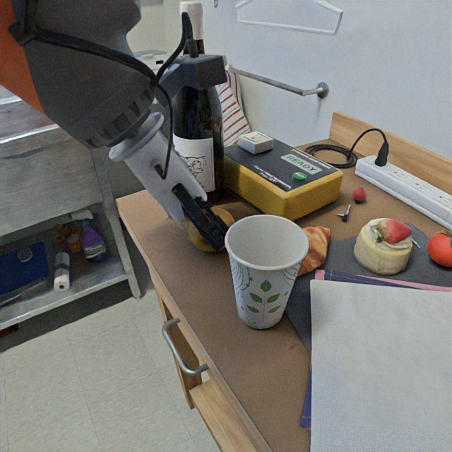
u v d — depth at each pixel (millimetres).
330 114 785
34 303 1245
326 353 321
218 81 280
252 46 939
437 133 565
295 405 285
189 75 288
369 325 346
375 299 374
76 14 212
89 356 1282
